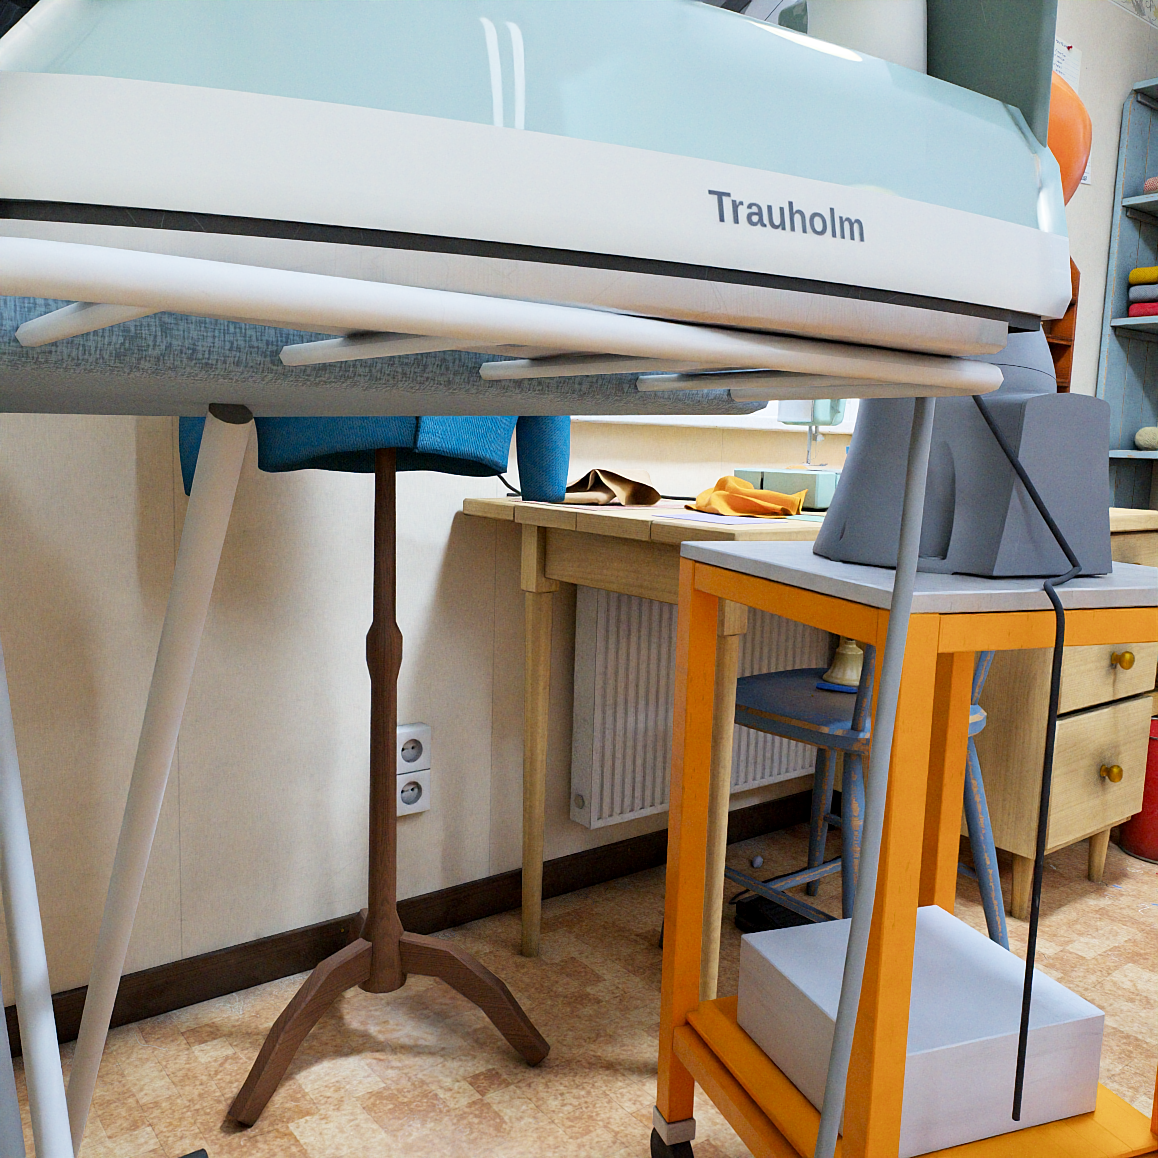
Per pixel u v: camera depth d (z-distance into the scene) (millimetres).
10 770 776
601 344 202
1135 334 2926
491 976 1395
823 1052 957
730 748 1316
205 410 701
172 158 178
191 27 182
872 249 239
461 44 198
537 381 350
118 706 1413
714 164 219
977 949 1083
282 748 1565
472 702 1764
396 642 1342
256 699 1531
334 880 1645
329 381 309
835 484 1614
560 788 1905
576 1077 1371
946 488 886
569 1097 1328
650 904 1894
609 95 209
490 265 194
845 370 248
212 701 1491
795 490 1620
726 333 222
